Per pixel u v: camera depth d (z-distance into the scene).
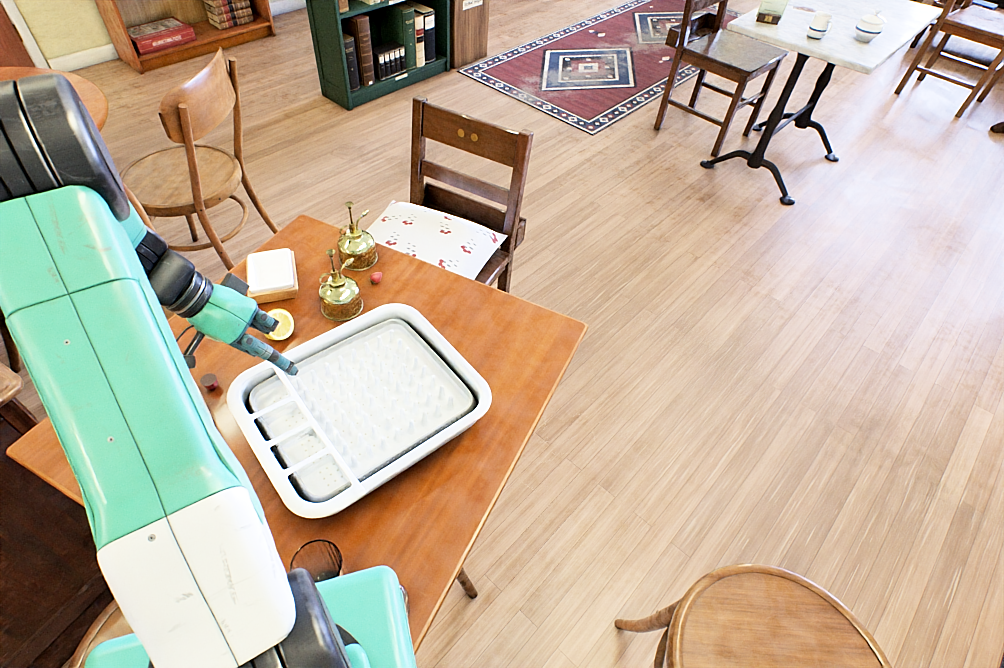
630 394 1.941
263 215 2.208
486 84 3.492
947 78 3.392
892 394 1.984
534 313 1.155
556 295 2.257
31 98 0.334
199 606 0.342
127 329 0.347
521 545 1.574
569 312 2.196
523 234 1.768
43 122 0.332
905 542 1.622
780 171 2.946
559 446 1.792
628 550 1.576
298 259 1.239
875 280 2.391
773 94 3.553
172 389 0.354
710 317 2.207
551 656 1.391
